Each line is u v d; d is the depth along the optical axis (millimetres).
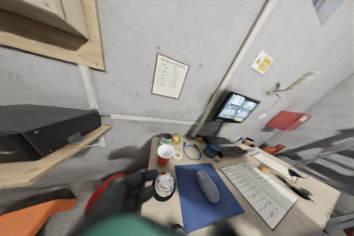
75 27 184
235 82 452
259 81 494
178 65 325
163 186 213
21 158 158
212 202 223
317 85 693
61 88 277
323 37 434
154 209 190
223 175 327
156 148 407
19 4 146
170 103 420
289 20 342
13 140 137
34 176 149
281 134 1084
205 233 171
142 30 249
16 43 198
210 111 507
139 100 369
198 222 183
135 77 314
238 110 497
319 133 841
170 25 259
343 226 560
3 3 151
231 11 278
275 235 189
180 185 254
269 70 466
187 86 391
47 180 504
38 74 245
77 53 233
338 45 495
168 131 537
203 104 482
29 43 203
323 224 231
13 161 157
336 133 764
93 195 428
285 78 539
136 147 545
